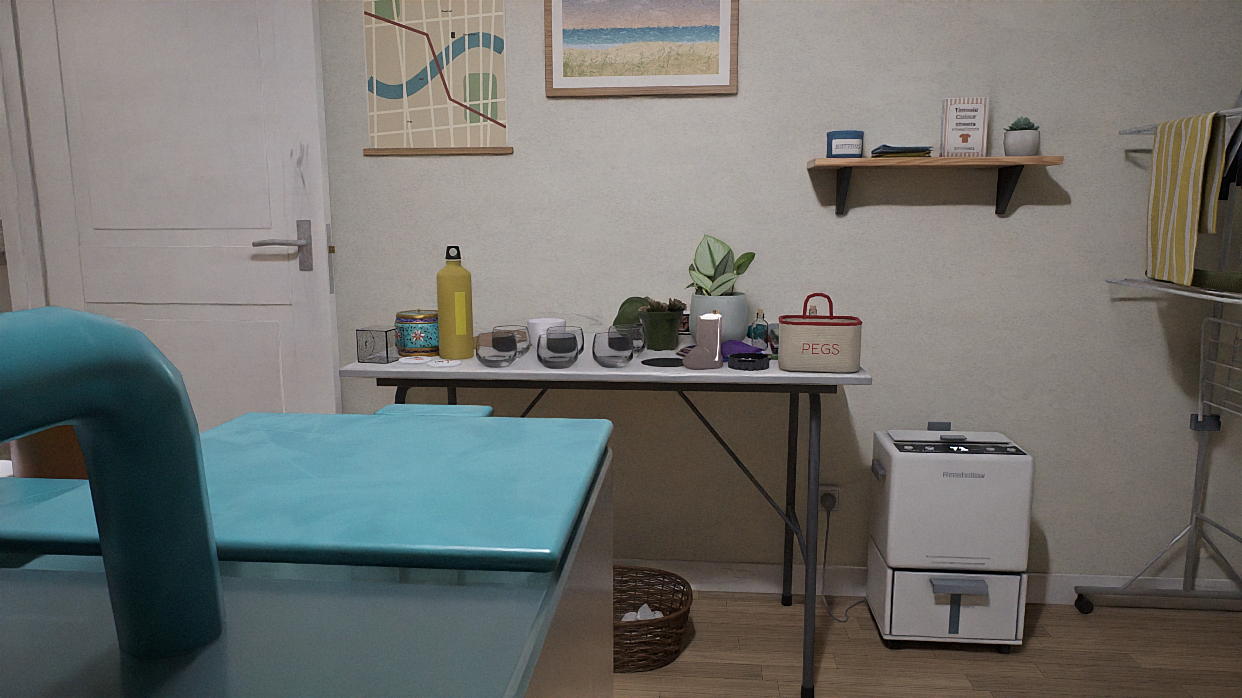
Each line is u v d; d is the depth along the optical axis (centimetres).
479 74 235.3
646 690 200.4
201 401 243.0
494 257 243.6
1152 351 230.7
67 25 230.4
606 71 230.2
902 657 214.8
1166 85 219.6
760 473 246.6
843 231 233.3
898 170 229.3
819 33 225.5
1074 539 241.1
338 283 249.3
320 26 237.6
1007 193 220.8
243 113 227.6
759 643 222.0
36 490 19.6
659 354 205.2
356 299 249.5
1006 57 222.1
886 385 239.0
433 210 243.1
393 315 249.3
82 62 231.1
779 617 236.3
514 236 242.1
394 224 244.8
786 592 242.4
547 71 231.8
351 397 254.7
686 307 209.9
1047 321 232.0
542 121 236.1
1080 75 221.2
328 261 231.9
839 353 179.1
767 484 246.9
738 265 216.3
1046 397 235.4
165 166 232.9
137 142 232.8
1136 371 232.0
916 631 215.0
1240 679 204.2
